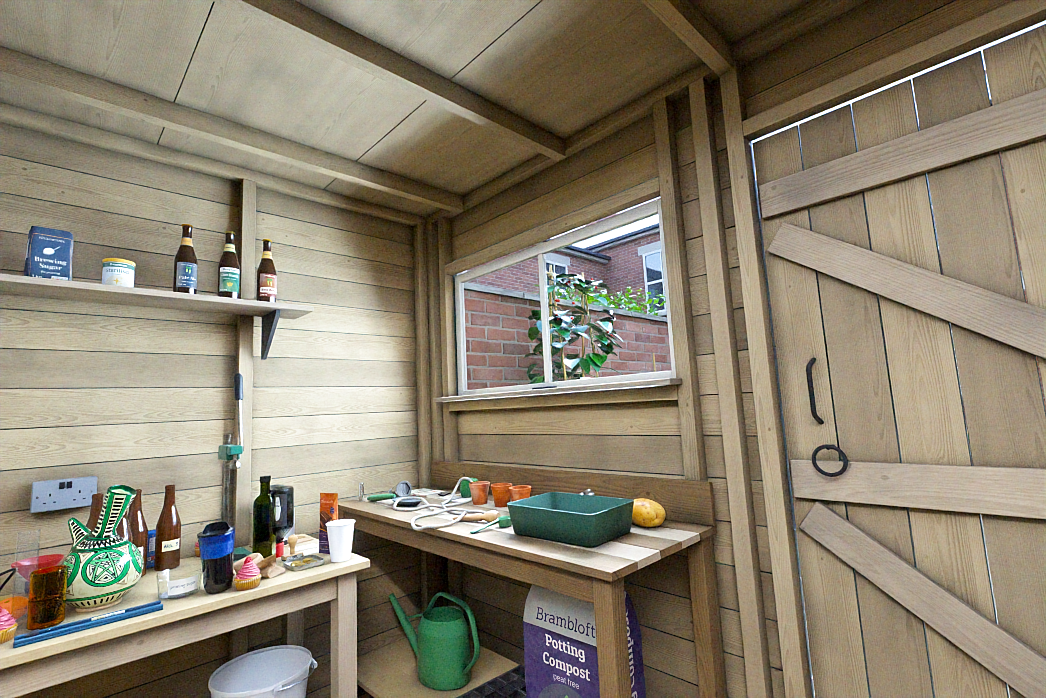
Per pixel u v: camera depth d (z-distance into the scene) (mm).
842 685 1191
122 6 1188
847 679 1185
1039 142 997
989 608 1015
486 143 1880
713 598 1349
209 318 1867
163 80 1450
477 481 1919
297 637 1817
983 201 1053
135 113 1485
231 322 1917
